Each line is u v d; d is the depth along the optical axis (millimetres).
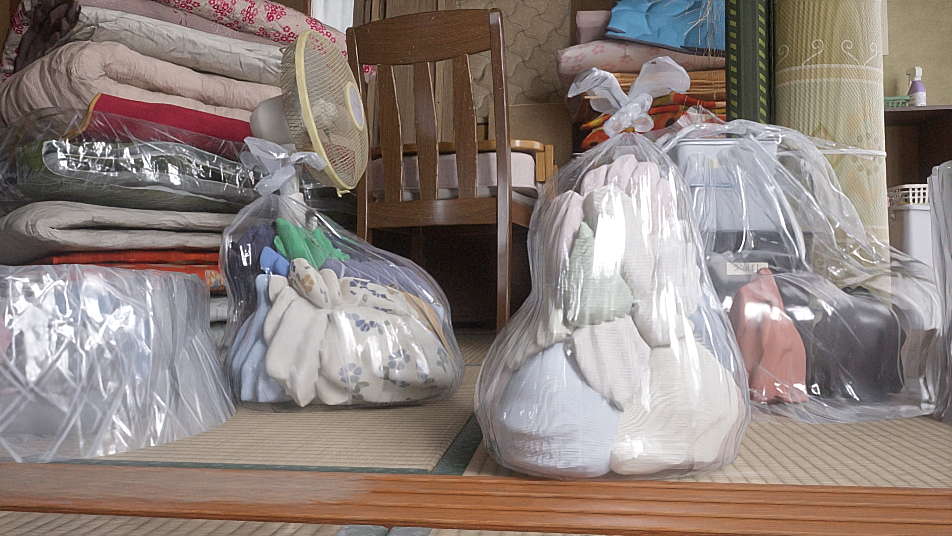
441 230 2177
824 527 473
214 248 1936
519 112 2851
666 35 2163
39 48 2057
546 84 2977
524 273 2574
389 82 1763
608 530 484
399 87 2883
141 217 1732
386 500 544
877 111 1512
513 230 2108
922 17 3055
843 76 1485
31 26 2062
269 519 514
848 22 1488
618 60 2256
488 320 2547
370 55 1766
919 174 3018
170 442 773
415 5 2956
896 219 2415
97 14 1747
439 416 911
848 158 1486
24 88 1775
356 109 1548
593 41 2274
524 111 2850
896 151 3039
